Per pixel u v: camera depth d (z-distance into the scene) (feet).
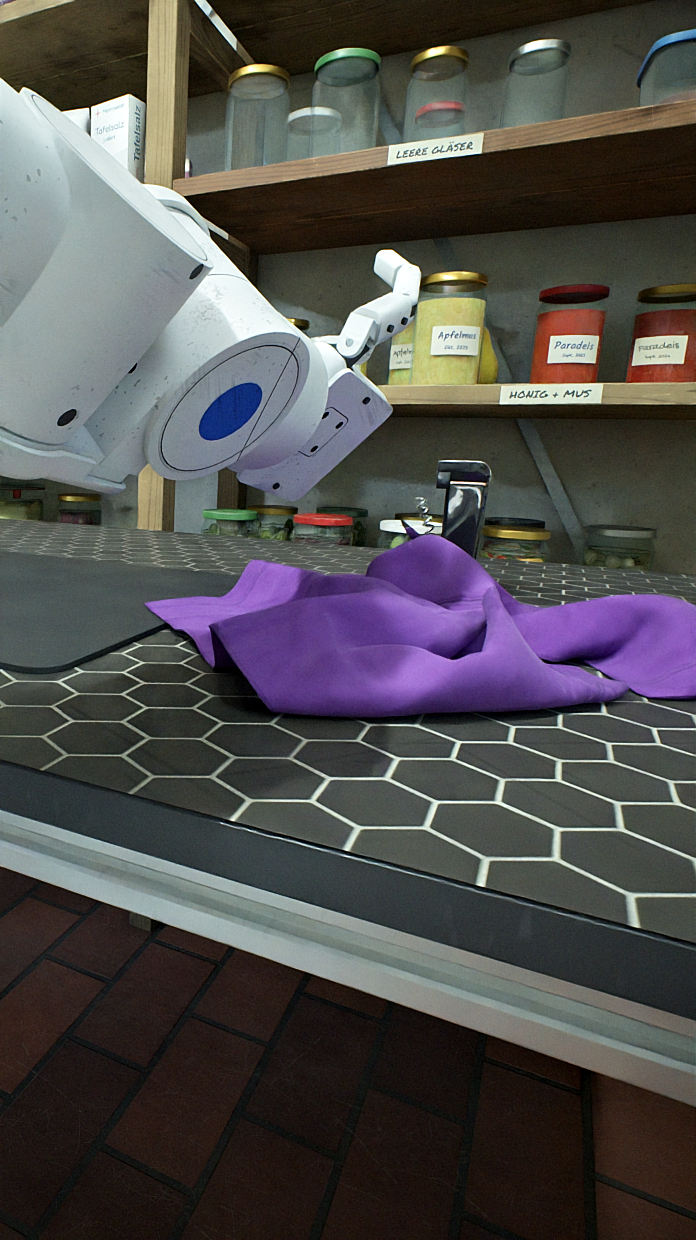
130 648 1.398
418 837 0.733
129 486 5.192
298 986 3.908
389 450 4.334
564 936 0.626
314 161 3.113
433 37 3.717
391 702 1.028
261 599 1.697
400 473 4.329
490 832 0.745
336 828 0.748
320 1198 2.793
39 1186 2.815
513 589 2.108
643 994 0.605
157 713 1.061
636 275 3.626
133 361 0.829
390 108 3.991
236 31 3.709
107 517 5.323
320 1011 3.734
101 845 0.888
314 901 0.732
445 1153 2.983
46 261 0.701
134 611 1.655
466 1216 2.737
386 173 3.056
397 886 0.688
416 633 1.202
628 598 1.333
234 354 0.897
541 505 4.015
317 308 4.372
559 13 3.483
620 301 3.677
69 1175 2.861
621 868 0.684
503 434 4.037
